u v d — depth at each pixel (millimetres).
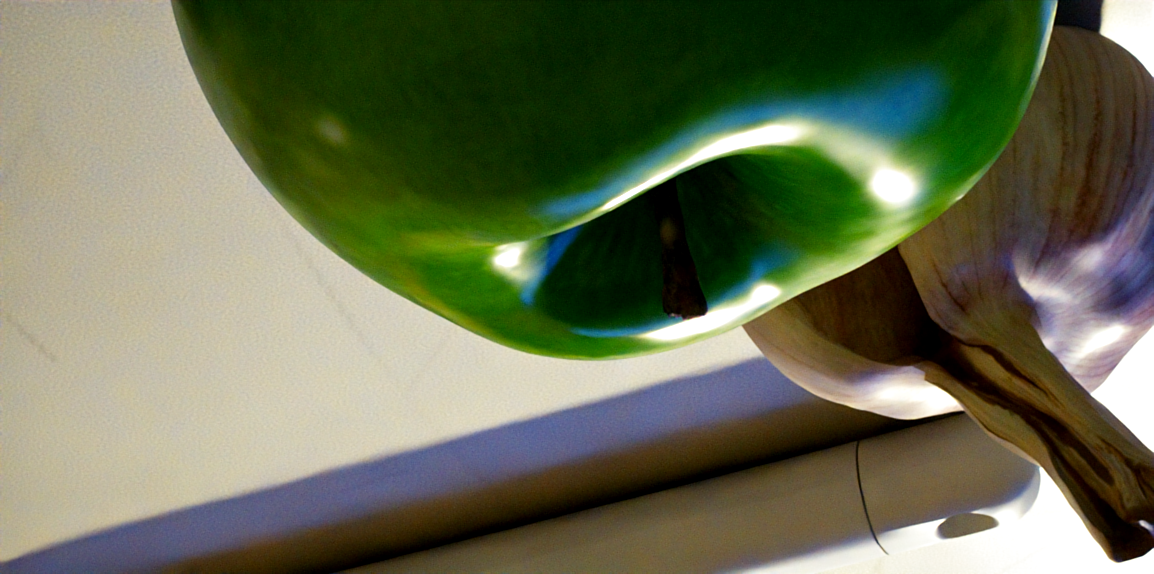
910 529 428
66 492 431
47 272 373
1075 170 319
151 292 380
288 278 380
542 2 209
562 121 212
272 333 393
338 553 459
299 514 445
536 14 210
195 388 405
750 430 433
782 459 443
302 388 408
